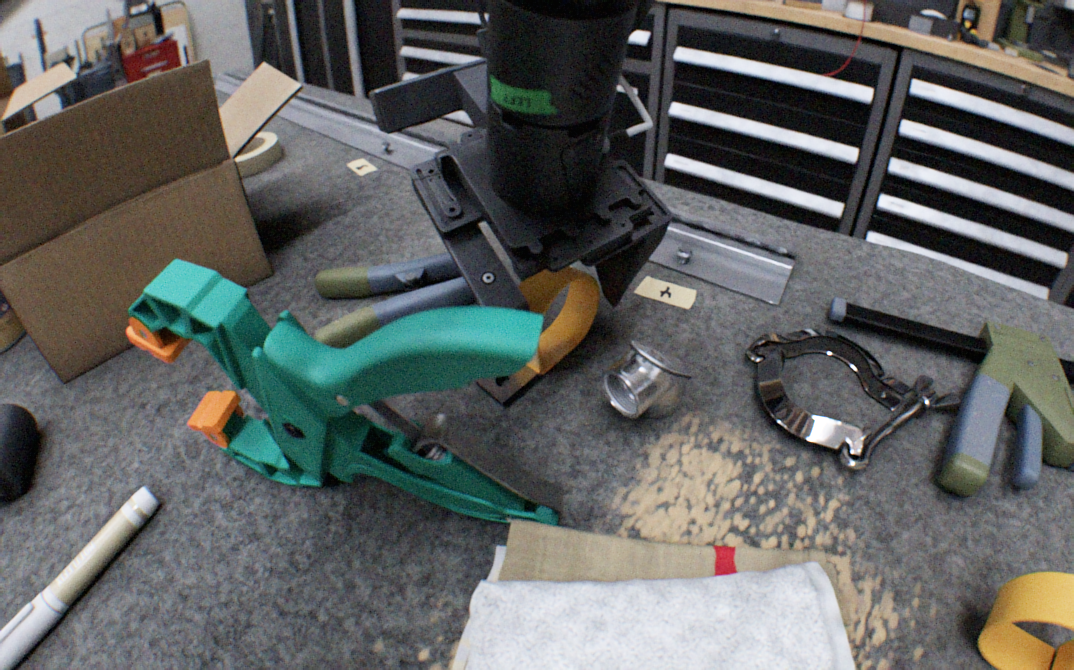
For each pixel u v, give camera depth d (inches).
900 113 43.70
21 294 5.99
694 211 19.41
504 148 7.80
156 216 9.68
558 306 13.94
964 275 16.19
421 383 5.74
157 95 8.61
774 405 10.42
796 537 7.97
